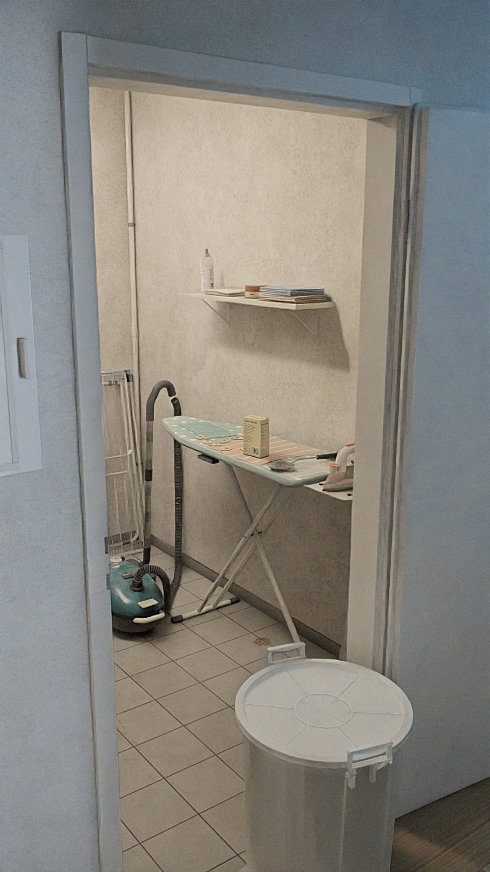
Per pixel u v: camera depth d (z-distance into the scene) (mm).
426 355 2041
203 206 3630
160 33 1512
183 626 3566
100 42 1431
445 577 2258
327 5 1728
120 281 4202
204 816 2401
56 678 1663
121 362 4302
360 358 2151
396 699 2132
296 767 1910
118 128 4025
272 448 3160
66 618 1648
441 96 1989
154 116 3852
